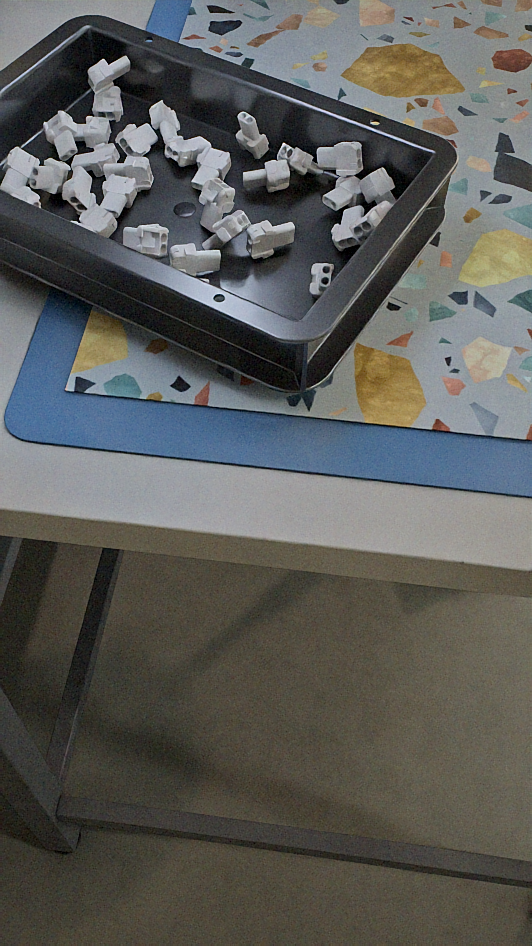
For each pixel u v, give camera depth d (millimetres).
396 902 1221
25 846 1258
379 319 573
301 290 566
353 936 1198
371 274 514
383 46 741
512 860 1090
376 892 1227
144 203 610
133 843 1261
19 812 1095
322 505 500
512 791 1302
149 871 1241
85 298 561
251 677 1395
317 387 542
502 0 779
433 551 484
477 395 539
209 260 562
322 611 1457
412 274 596
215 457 515
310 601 1467
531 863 1088
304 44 742
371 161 604
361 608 1460
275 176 600
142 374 547
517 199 637
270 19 762
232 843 1118
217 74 622
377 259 521
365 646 1424
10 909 1215
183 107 658
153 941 1194
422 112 692
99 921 1207
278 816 1281
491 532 491
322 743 1338
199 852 1254
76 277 571
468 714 1364
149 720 1357
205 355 536
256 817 1280
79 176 599
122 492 504
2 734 890
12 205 545
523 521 495
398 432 526
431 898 1224
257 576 1492
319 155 608
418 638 1432
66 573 1494
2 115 616
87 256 554
